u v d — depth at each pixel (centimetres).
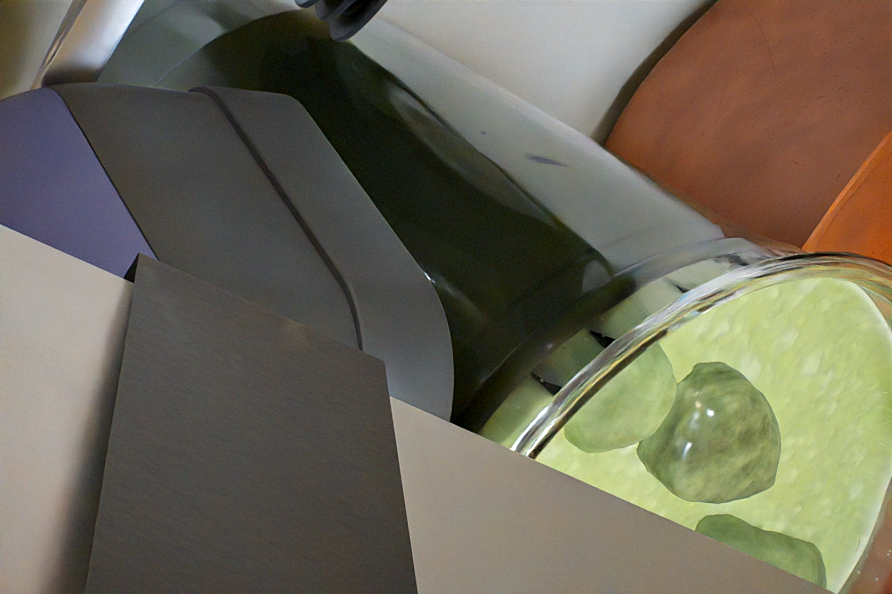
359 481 8.3
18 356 8.5
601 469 33.8
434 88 37.4
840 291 35.0
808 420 36.1
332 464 8.4
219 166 30.3
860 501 37.8
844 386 36.2
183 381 8.4
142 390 8.2
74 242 28.6
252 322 9.4
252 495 7.8
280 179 30.3
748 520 36.3
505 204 34.5
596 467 33.7
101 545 6.9
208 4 39.9
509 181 34.9
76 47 31.9
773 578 9.9
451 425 9.7
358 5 37.0
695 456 33.9
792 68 45.0
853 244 54.4
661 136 46.4
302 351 9.3
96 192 29.2
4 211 29.3
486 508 9.2
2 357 8.4
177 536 7.2
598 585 9.0
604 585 9.1
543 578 8.9
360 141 36.2
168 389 8.3
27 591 7.2
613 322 32.0
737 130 44.7
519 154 35.6
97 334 8.9
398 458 8.7
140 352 8.5
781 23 46.2
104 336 9.0
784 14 46.3
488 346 32.6
